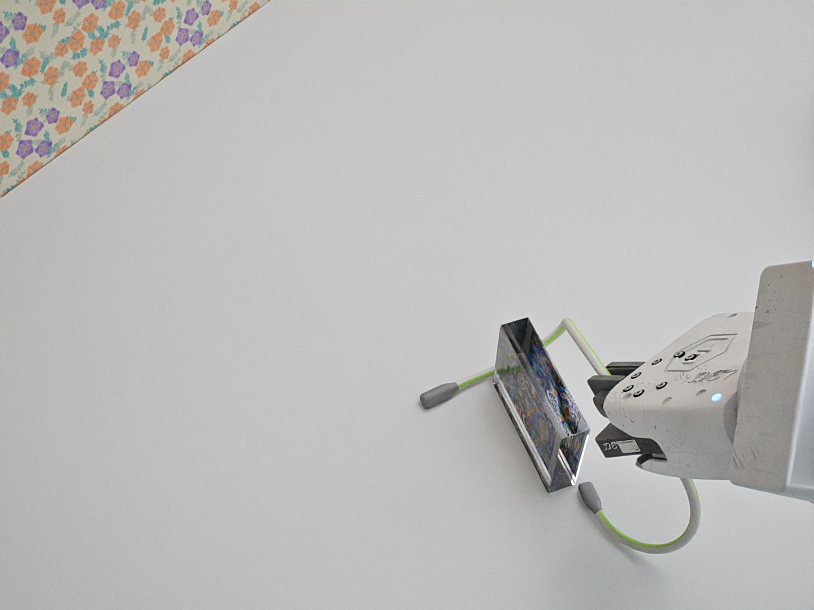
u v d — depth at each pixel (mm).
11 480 717
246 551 684
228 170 914
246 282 832
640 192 900
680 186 905
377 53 1021
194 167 917
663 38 1040
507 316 812
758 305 429
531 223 876
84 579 671
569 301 822
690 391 496
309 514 702
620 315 813
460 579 673
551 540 691
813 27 1053
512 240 863
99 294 823
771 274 426
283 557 682
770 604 663
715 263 848
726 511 705
